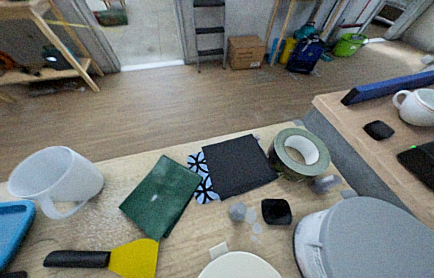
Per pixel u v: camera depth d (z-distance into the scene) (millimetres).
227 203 296
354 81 1965
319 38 1757
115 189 306
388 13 3203
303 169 287
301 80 1944
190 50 1975
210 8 1658
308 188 318
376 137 335
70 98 1624
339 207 190
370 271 155
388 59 2343
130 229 266
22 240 251
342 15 2140
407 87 430
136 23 2905
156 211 275
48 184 257
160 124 1447
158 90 1744
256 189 313
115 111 1531
